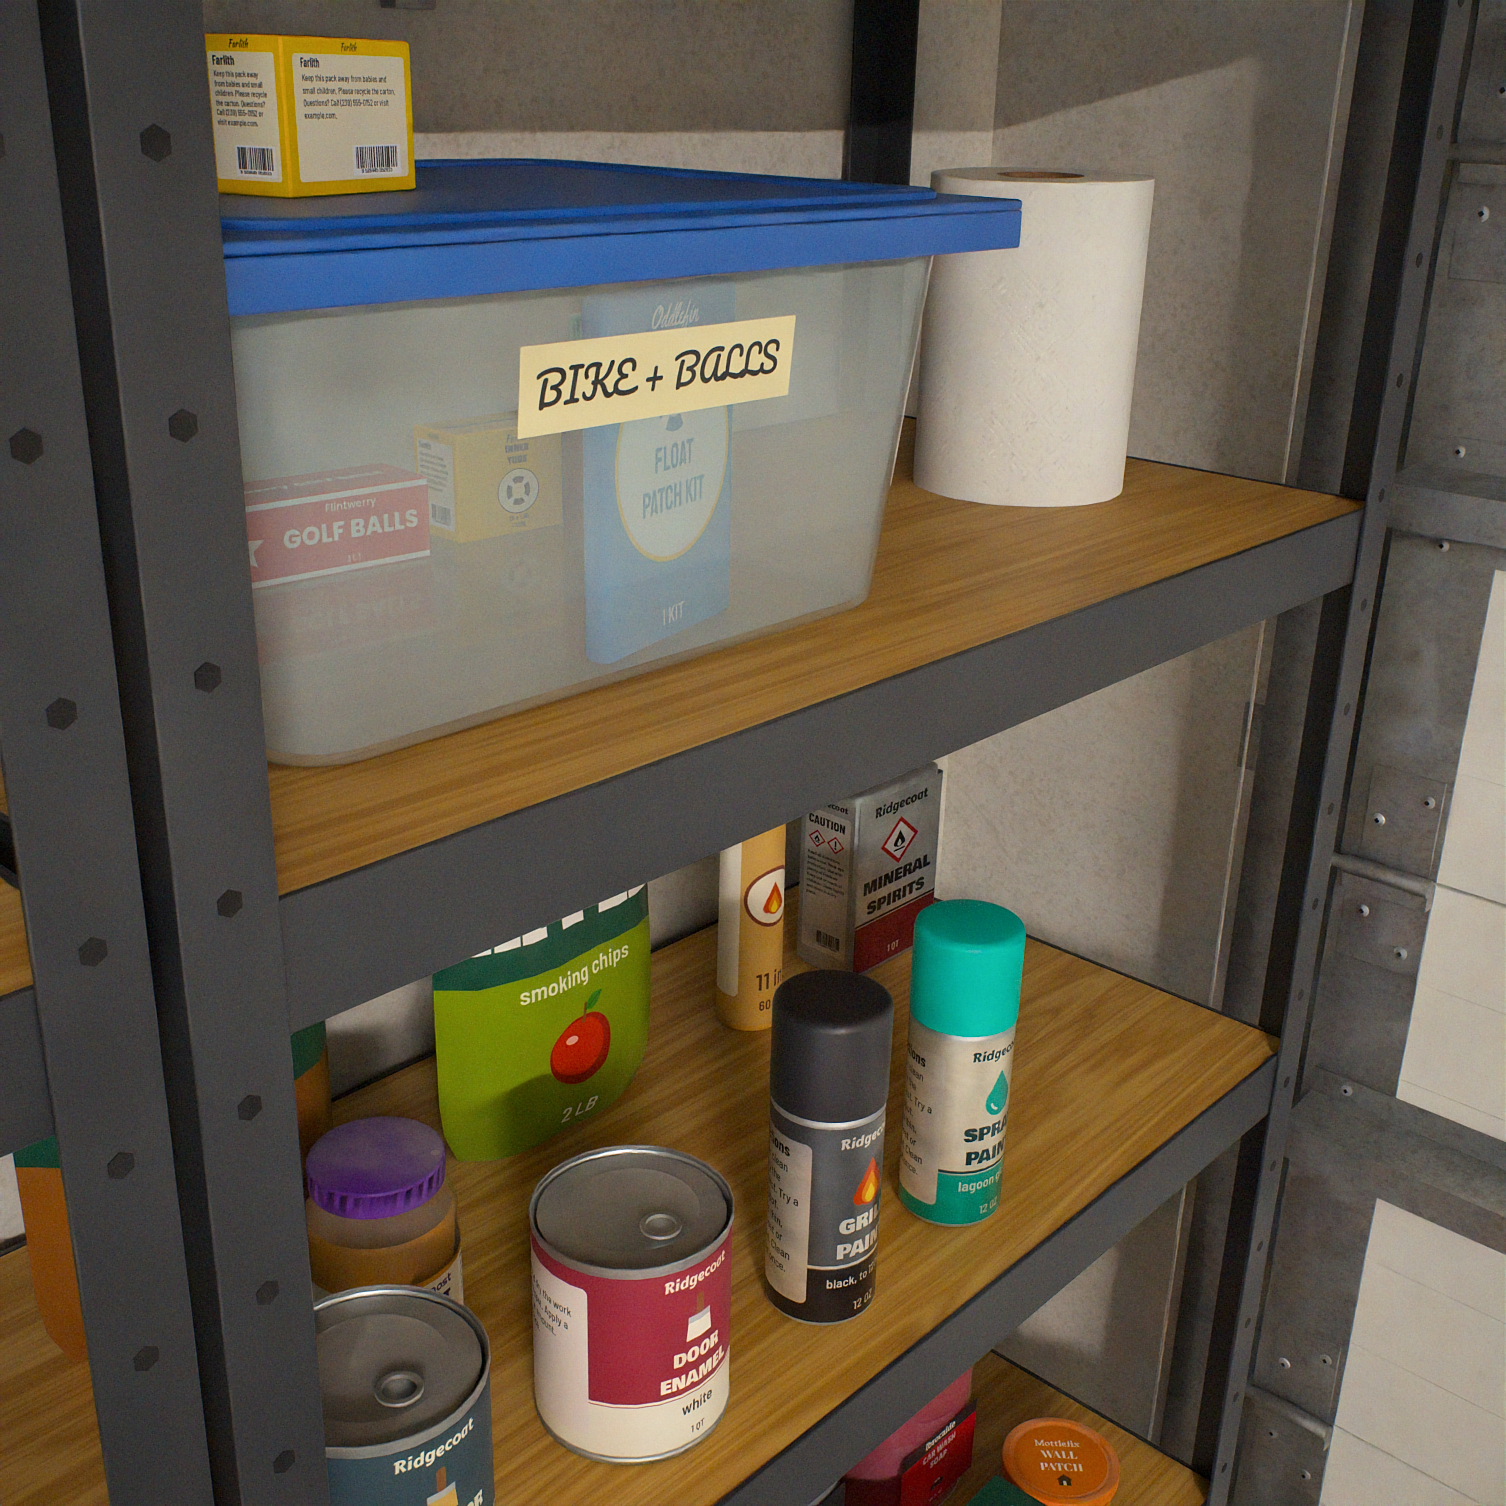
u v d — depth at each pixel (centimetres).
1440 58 103.1
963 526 106.5
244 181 70.7
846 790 78.2
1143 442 147.4
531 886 64.7
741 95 126.4
